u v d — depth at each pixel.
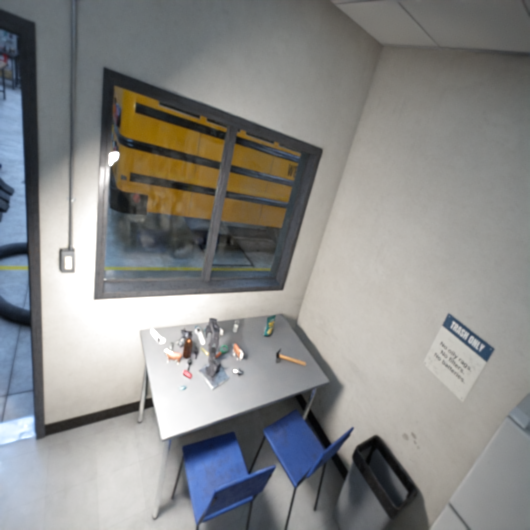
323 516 2.366
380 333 2.388
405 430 2.198
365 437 2.496
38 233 1.611
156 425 2.487
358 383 2.565
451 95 1.961
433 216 2.048
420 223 2.124
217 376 2.072
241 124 1.998
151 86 1.625
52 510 1.835
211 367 2.093
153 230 5.282
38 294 1.733
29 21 1.281
